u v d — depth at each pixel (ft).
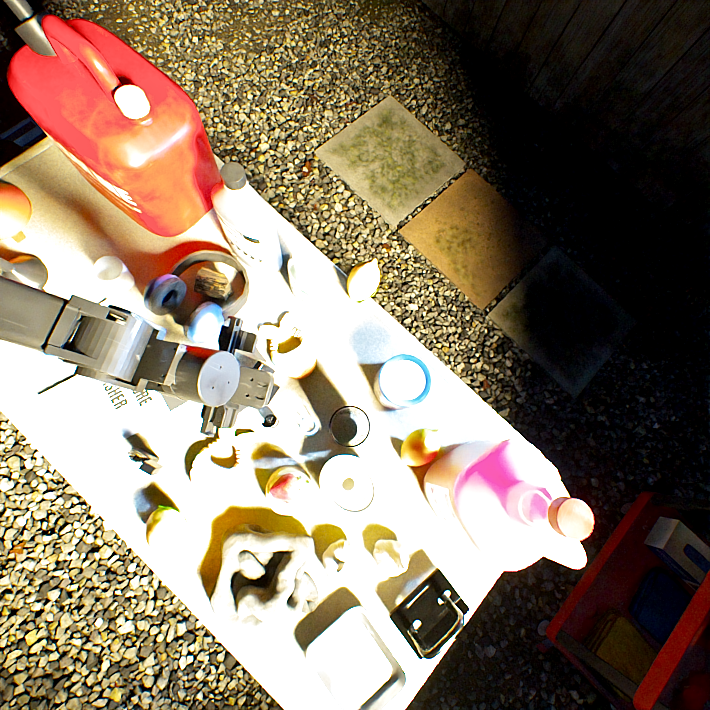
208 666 3.968
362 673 1.945
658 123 4.989
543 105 5.869
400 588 2.087
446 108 5.982
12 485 4.163
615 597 4.128
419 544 2.149
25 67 1.770
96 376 1.172
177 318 2.288
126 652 3.909
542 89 5.721
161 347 1.311
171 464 2.102
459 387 2.385
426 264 5.326
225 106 5.549
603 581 4.152
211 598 1.860
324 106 5.732
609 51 4.845
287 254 2.460
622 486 4.894
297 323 2.363
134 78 1.816
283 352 2.312
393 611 1.960
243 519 2.079
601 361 5.239
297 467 2.122
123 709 3.829
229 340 1.725
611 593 4.133
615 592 4.140
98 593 4.019
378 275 2.300
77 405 2.099
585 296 5.443
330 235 5.261
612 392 5.175
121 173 1.824
